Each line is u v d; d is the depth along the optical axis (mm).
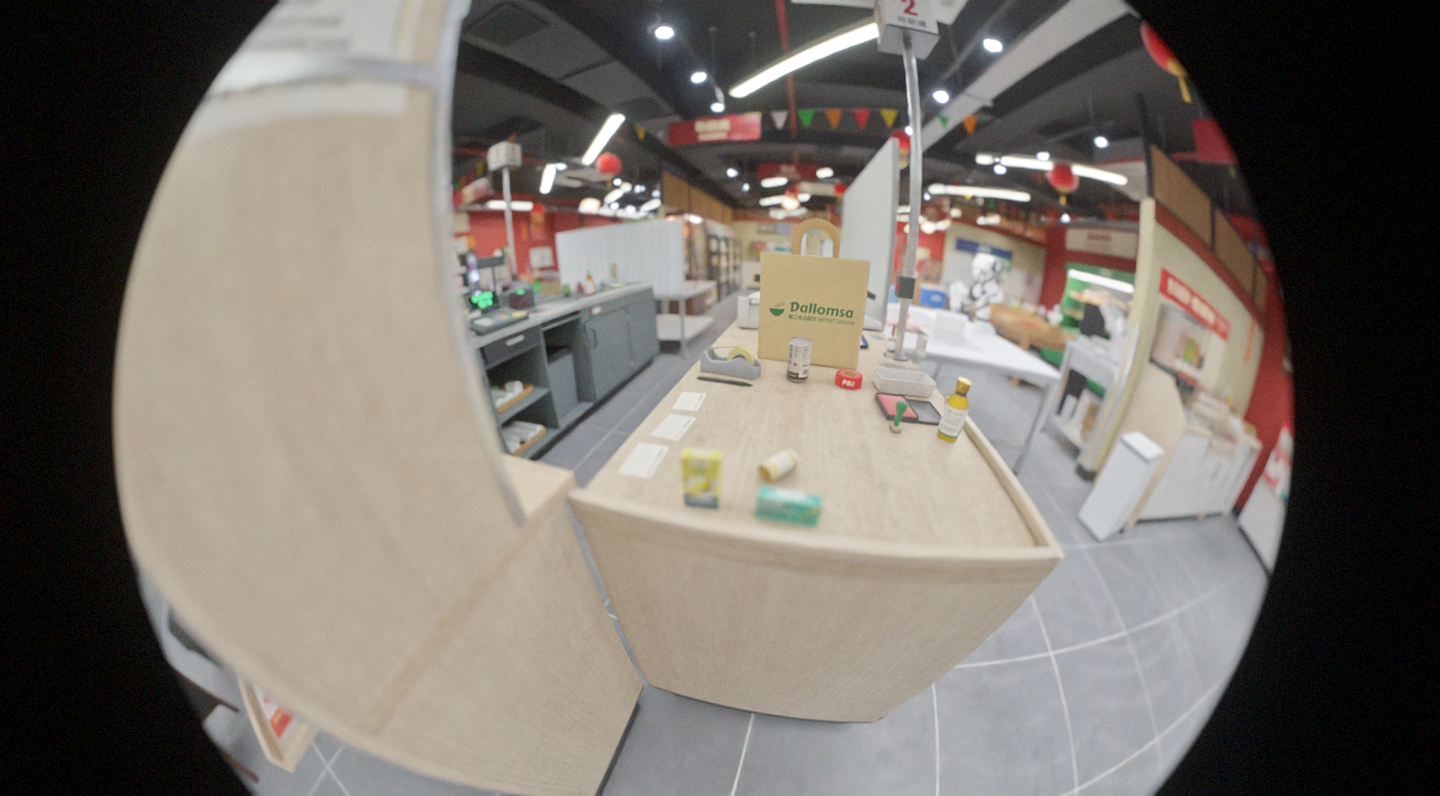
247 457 68
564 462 1937
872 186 1564
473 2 500
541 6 708
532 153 4226
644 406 2614
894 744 578
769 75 1730
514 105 2024
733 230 9676
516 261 7487
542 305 2197
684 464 387
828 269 768
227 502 51
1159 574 559
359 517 147
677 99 2327
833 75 1958
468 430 250
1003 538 314
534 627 339
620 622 558
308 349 107
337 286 119
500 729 248
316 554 109
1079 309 3482
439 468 221
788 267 801
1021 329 2758
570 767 376
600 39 1177
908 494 416
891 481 444
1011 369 1390
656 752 638
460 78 1285
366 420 155
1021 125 1445
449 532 230
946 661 387
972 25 764
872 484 442
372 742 94
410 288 175
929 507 388
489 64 1390
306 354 106
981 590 298
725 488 449
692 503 414
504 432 1924
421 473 203
